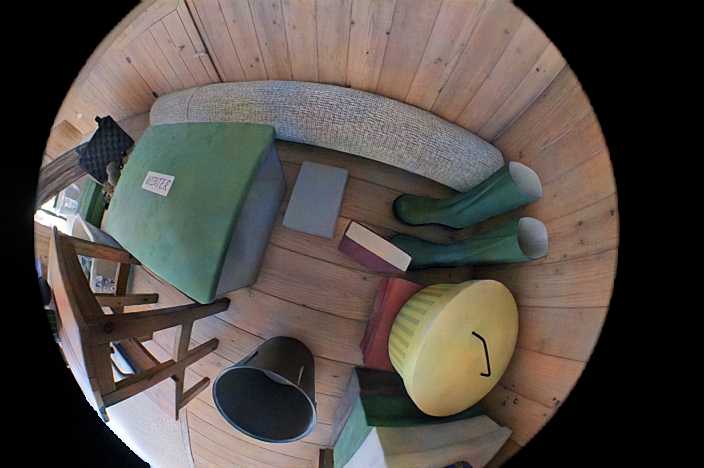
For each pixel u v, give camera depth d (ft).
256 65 1.717
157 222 1.003
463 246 1.271
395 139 1.549
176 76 1.721
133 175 1.115
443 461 0.291
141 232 0.986
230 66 1.718
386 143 1.603
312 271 1.836
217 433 1.255
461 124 1.754
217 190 1.046
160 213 1.018
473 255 1.170
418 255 1.667
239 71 1.818
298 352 1.375
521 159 1.176
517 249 0.723
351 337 1.682
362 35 1.148
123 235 0.981
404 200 1.823
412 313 1.128
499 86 0.976
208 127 1.181
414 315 1.086
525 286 0.956
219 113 1.686
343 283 1.808
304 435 0.751
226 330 1.680
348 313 1.740
